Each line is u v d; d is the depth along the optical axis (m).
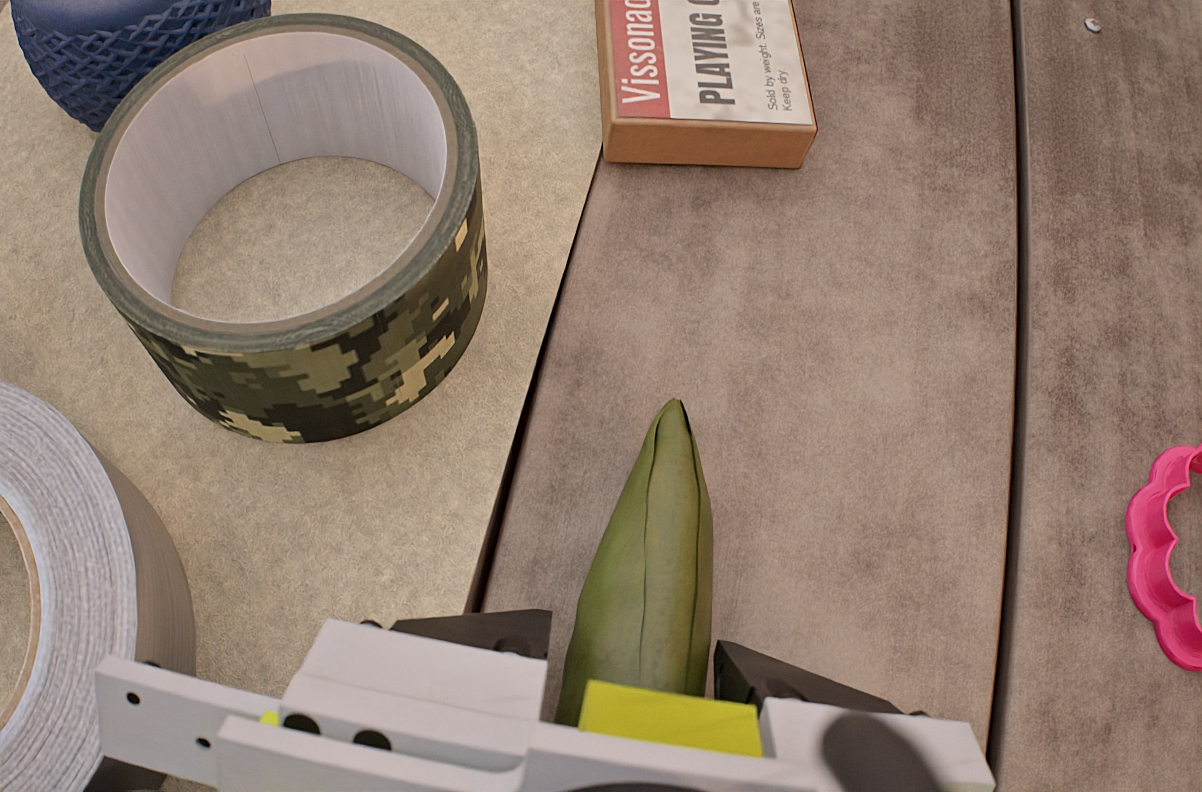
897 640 0.278
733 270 0.320
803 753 0.176
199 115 0.281
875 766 0.055
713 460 0.295
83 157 0.319
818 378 0.307
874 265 0.324
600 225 0.323
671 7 0.329
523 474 0.290
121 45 0.272
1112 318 0.324
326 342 0.236
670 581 0.249
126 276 0.237
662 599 0.246
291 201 0.317
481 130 0.331
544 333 0.306
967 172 0.342
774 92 0.320
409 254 0.244
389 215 0.316
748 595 0.280
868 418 0.303
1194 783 0.264
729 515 0.289
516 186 0.323
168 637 0.239
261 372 0.241
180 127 0.277
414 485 0.283
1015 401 0.320
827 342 0.312
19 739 0.205
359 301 0.238
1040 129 0.354
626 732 0.156
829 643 0.276
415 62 0.267
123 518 0.228
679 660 0.240
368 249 0.311
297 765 0.150
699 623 0.248
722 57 0.323
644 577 0.249
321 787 0.152
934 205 0.336
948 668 0.275
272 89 0.289
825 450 0.299
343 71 0.284
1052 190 0.343
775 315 0.315
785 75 0.323
